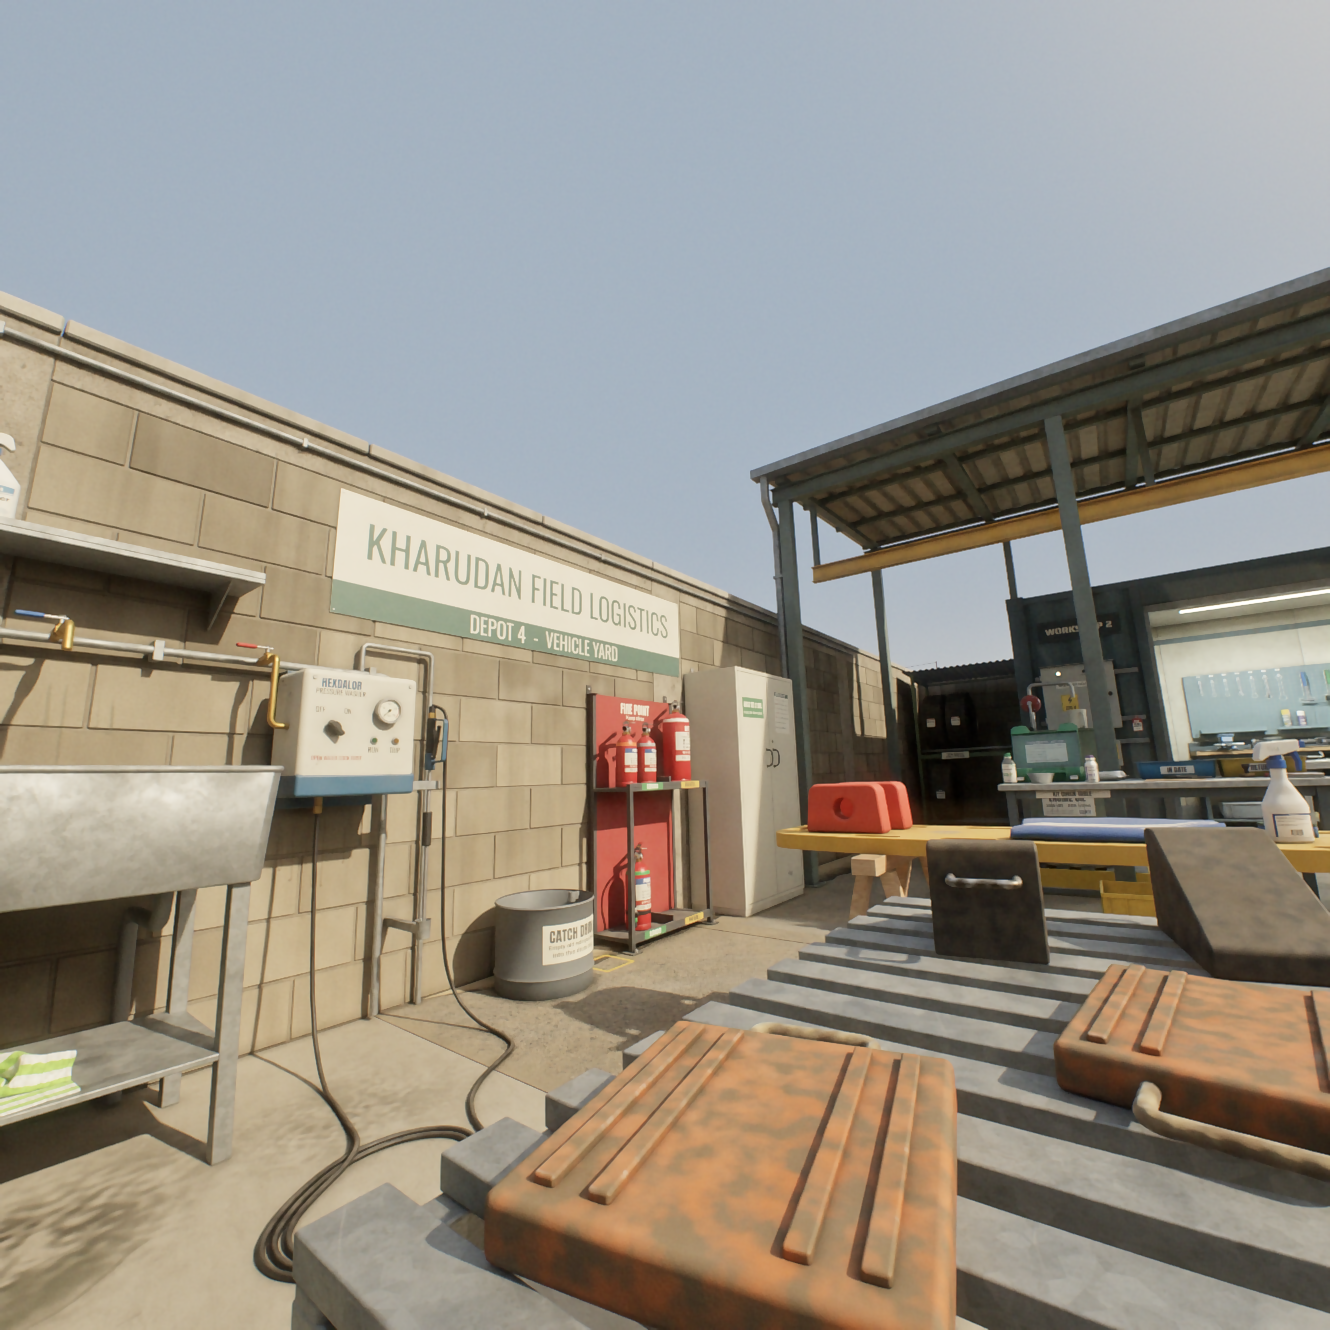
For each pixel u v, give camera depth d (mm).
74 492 1672
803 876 4131
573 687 3173
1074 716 4225
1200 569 5014
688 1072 377
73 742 1606
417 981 2252
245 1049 1819
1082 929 778
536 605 3035
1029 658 5714
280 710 1922
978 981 617
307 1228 287
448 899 2441
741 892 3526
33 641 1567
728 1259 227
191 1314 901
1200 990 472
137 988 1640
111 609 1709
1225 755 5992
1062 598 5613
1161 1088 356
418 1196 1185
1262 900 617
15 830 1096
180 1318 893
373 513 2399
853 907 1687
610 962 2713
